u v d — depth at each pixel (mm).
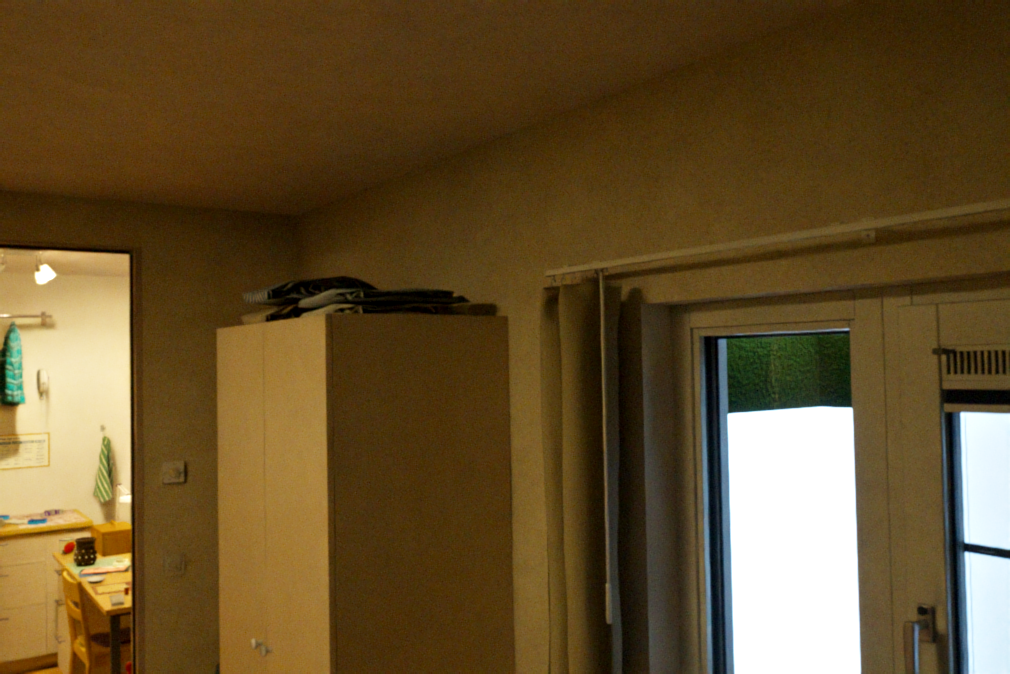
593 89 2149
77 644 4581
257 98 2170
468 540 2449
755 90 1826
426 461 2381
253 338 2662
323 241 3635
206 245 3639
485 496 2487
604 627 2089
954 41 1485
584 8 1652
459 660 2419
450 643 2404
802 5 1658
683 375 2125
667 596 2120
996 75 1429
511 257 2540
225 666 2880
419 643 2349
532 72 2013
